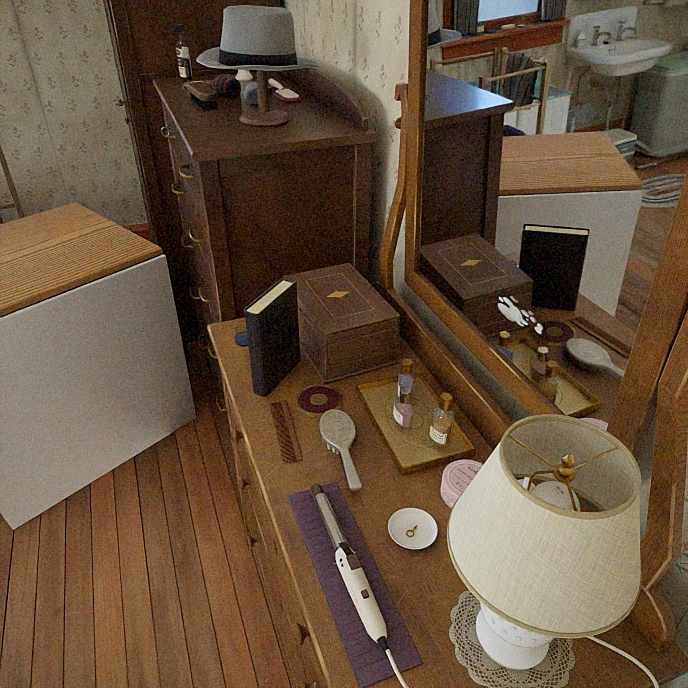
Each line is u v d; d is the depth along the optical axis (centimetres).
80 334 186.8
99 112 314.7
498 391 124.7
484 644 81.3
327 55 179.0
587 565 59.0
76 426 199.6
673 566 87.7
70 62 297.6
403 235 153.7
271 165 141.4
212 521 200.7
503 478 62.1
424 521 99.5
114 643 166.0
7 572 184.3
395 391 127.5
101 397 202.7
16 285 177.7
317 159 144.8
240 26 134.3
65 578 182.8
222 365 136.3
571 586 59.9
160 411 226.4
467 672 79.7
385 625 81.7
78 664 161.2
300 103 168.6
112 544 192.9
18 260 191.2
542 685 78.4
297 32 201.2
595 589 60.2
